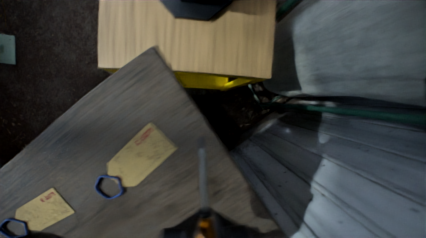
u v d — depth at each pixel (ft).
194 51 1.086
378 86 0.922
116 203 0.654
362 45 0.841
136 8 0.962
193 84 2.641
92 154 0.593
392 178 0.888
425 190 0.724
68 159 0.580
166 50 1.055
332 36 1.006
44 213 0.604
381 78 0.866
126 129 0.596
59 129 0.551
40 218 0.605
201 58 1.104
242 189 0.740
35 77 2.560
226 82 2.723
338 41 0.985
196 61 1.103
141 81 0.569
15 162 0.542
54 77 2.632
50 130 0.545
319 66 1.276
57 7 2.375
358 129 1.483
